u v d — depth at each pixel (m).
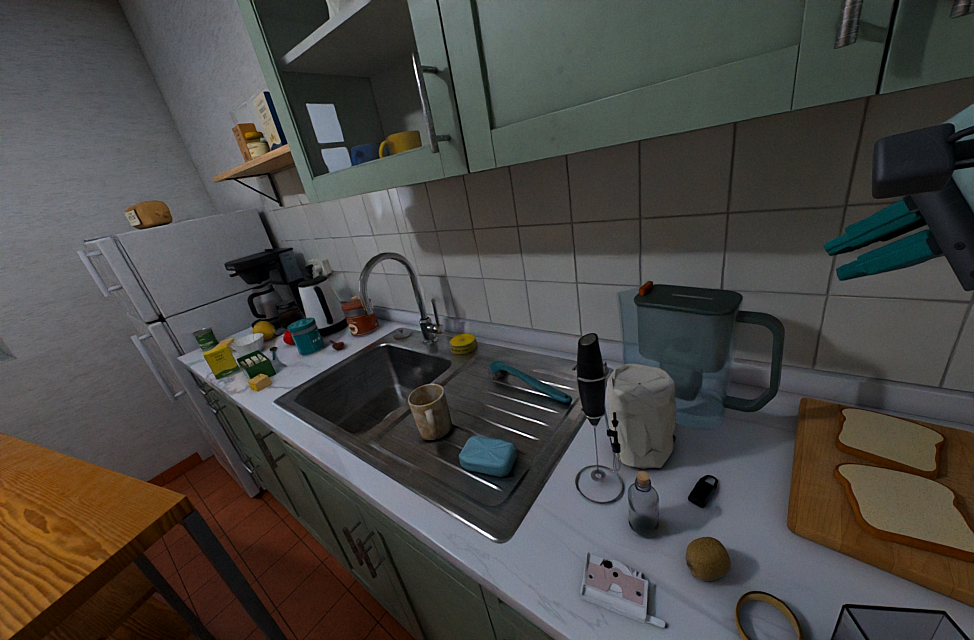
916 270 0.537
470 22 0.487
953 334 0.541
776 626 0.385
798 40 0.323
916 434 0.526
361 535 0.995
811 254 0.602
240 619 1.366
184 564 1.634
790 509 0.475
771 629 0.384
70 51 1.725
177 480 2.187
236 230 1.703
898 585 0.398
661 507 0.531
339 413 1.161
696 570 0.426
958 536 0.402
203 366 1.394
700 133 0.625
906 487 0.461
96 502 0.664
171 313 1.544
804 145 0.554
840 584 0.408
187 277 1.575
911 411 0.595
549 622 0.426
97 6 1.778
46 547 0.585
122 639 1.132
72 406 1.844
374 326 1.389
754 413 0.662
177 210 2.095
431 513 0.595
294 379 1.144
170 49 1.706
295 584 1.451
